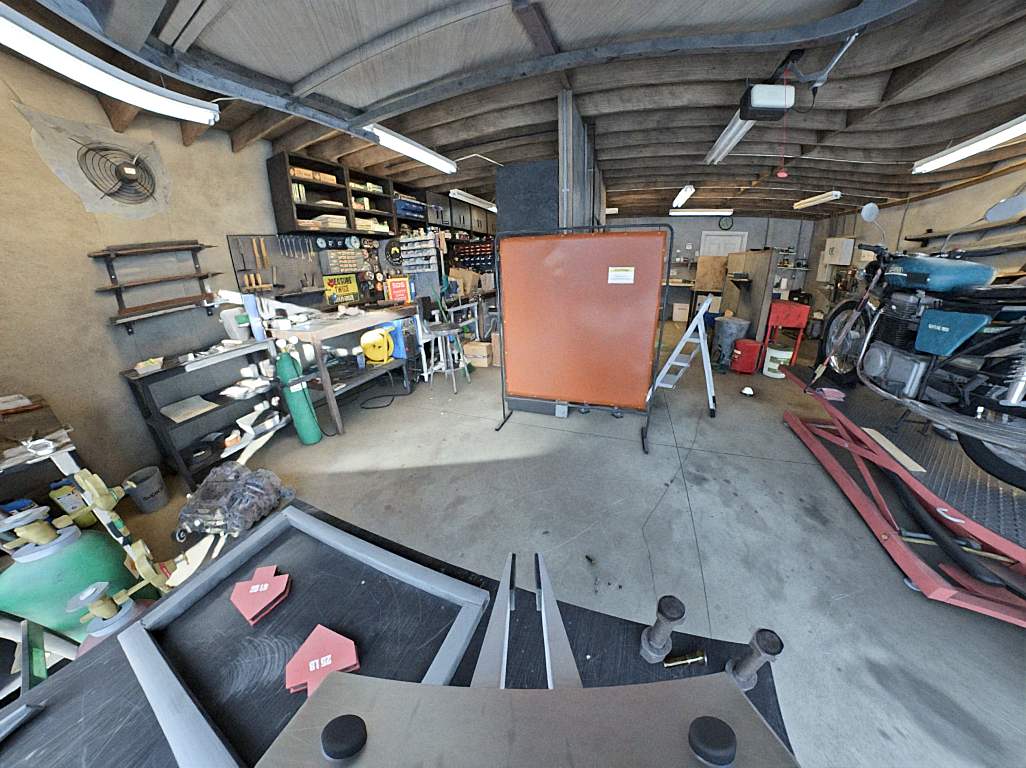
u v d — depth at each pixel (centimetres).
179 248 177.6
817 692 70.9
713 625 100.7
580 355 221.6
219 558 45.6
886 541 110.1
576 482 187.8
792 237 571.0
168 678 25.6
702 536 141.6
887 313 140.0
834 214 467.6
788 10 75.4
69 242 128.6
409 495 181.8
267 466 210.1
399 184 371.0
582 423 258.1
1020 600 84.9
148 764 21.6
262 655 31.9
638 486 180.7
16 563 50.4
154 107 107.8
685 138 251.0
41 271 121.8
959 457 103.2
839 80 141.5
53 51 86.0
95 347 146.0
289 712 26.3
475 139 285.0
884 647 77.7
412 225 432.8
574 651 34.1
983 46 122.7
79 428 140.5
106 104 129.1
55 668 80.7
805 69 125.5
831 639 84.2
